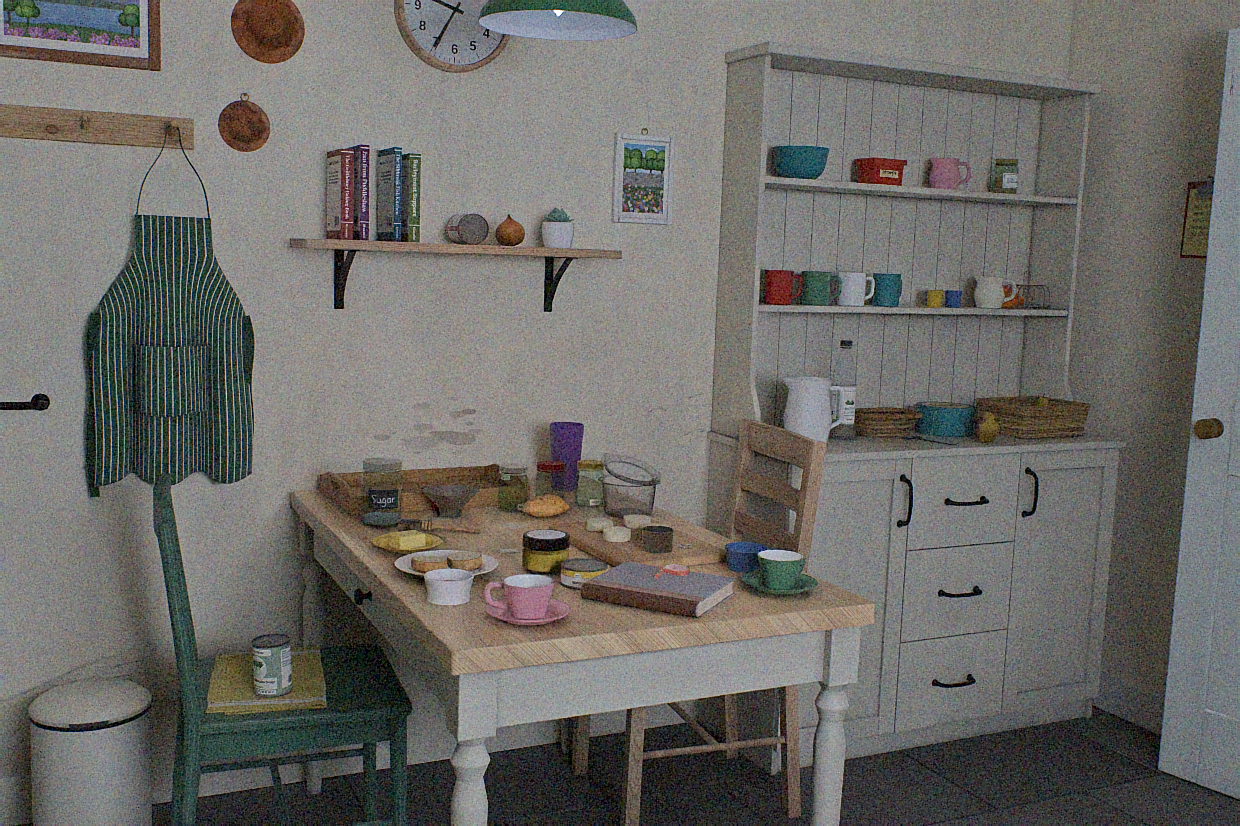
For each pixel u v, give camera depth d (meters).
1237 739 3.212
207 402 2.872
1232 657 3.220
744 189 3.336
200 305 2.836
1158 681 3.682
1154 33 3.643
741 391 3.374
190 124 2.804
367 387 3.082
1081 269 3.917
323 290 3.003
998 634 3.550
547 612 2.052
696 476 3.537
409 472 3.101
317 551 2.922
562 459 3.111
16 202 2.687
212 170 2.855
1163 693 3.667
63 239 2.737
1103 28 3.815
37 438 2.767
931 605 3.424
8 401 2.731
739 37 3.413
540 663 1.920
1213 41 3.462
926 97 3.695
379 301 3.067
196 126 2.828
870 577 3.326
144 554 2.900
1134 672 3.763
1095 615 3.714
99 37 2.708
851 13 3.563
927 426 3.624
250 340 2.899
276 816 2.943
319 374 3.025
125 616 2.899
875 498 3.299
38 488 2.781
